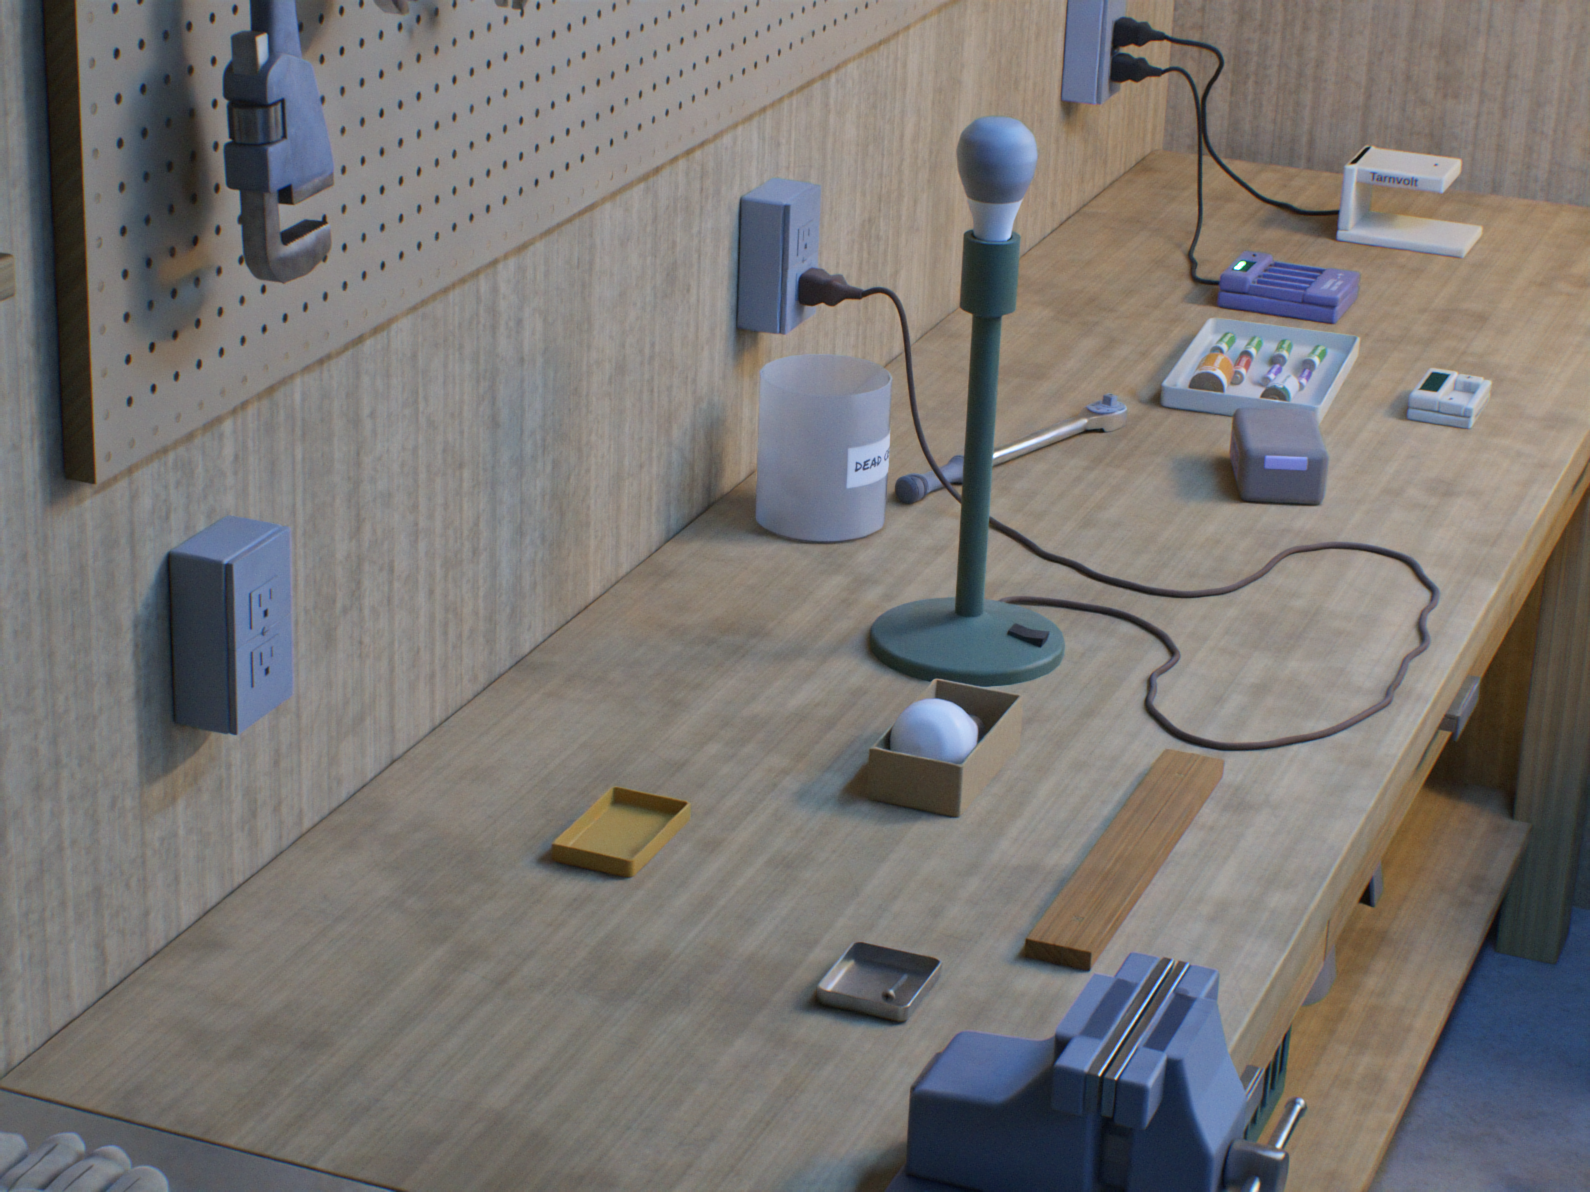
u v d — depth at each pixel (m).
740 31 2.742
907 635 2.623
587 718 2.500
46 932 2.029
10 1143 1.786
